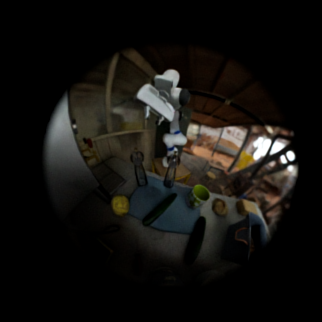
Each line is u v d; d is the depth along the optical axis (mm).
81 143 192
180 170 705
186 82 610
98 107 986
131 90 861
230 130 7034
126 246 81
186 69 297
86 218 82
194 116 3055
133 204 222
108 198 189
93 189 109
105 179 269
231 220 169
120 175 343
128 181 321
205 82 470
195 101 1324
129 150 734
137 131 725
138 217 182
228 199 285
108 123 358
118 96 912
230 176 1718
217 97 626
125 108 2111
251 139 5500
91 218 97
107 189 225
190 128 5010
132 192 271
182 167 765
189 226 176
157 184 344
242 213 167
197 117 3082
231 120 1471
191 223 187
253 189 816
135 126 1486
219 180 1720
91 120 1011
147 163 1307
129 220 163
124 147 640
